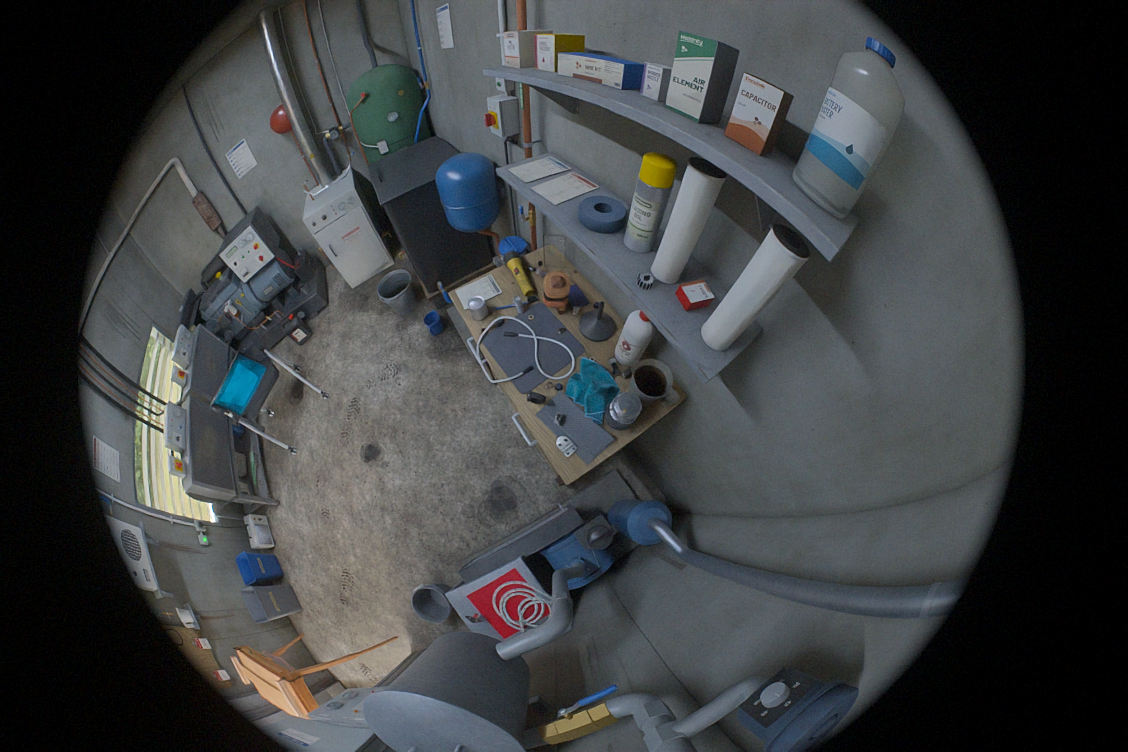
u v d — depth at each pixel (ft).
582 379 2.943
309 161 4.463
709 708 0.448
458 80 3.142
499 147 3.502
